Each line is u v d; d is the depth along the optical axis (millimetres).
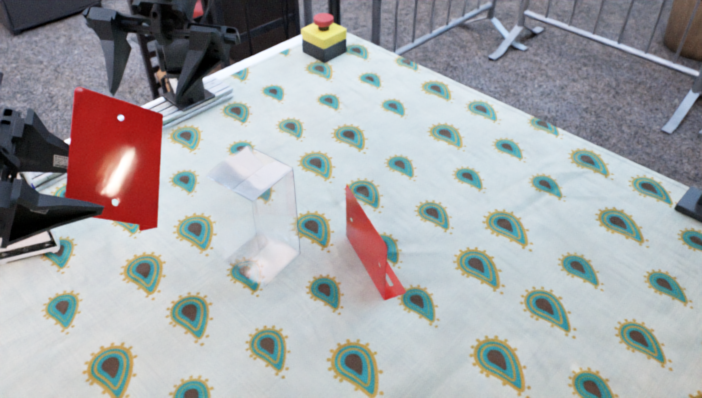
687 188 944
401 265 817
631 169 978
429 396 670
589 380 687
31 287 782
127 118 616
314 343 721
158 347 715
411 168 975
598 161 993
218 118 1077
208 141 1025
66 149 571
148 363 698
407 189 936
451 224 878
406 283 793
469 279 799
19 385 675
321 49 1213
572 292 784
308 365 698
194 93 1058
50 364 696
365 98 1132
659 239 858
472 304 768
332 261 821
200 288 783
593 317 754
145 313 752
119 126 607
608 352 715
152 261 818
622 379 688
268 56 1256
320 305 764
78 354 707
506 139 1038
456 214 894
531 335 733
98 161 581
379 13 2459
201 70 671
